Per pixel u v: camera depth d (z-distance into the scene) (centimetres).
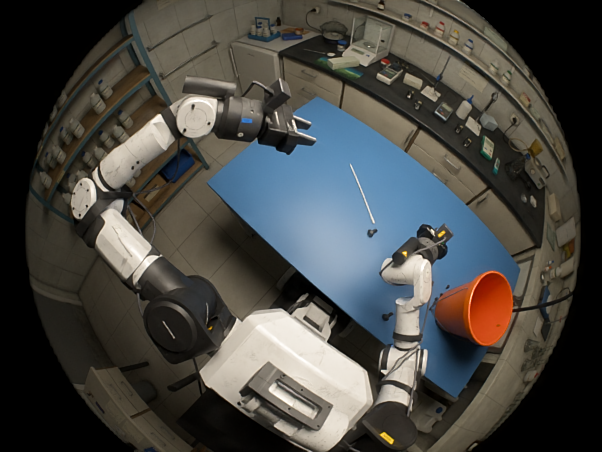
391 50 126.7
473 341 51.8
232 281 163.2
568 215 75.3
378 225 91.7
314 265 86.6
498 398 53.7
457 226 91.5
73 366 70.0
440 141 104.4
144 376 133.0
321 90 138.2
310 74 131.1
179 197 186.0
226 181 98.5
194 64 135.5
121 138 105.4
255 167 100.6
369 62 116.1
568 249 68.7
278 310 39.6
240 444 23.0
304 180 98.3
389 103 108.2
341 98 138.5
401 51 121.7
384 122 124.9
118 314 150.0
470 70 92.7
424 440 80.7
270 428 24.8
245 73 167.4
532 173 89.2
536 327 63.7
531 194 91.0
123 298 155.2
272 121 39.9
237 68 167.3
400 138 125.7
